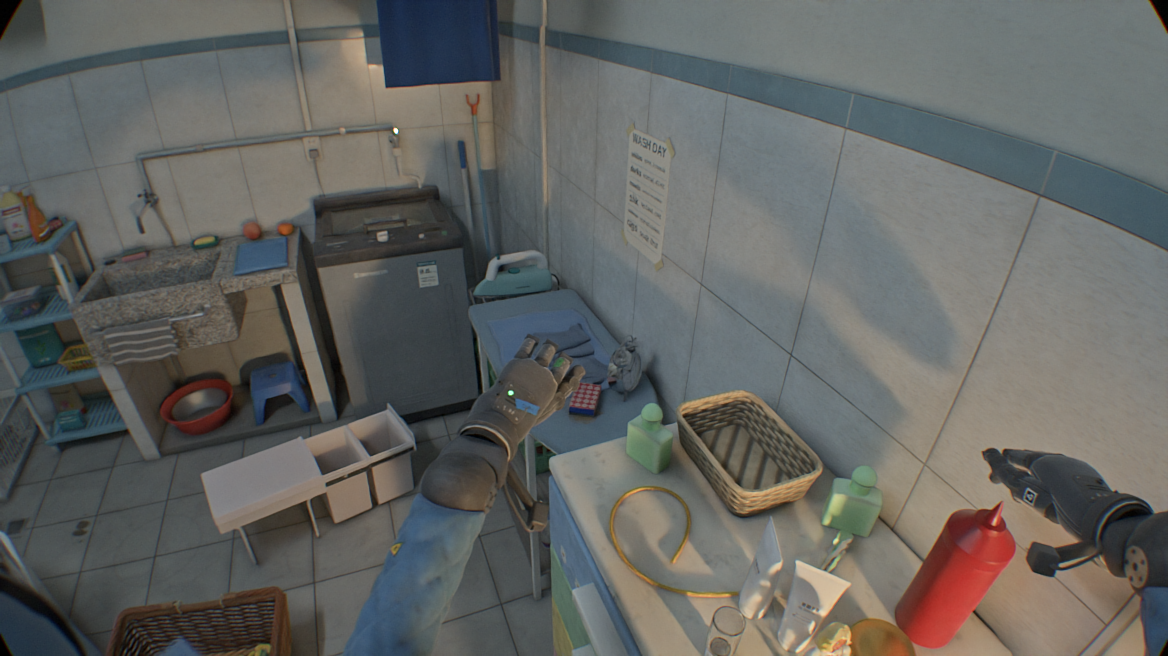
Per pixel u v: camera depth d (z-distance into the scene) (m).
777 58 0.895
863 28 0.728
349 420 2.618
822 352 0.928
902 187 0.723
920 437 0.771
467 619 1.798
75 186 2.090
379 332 2.293
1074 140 0.515
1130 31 0.427
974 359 0.671
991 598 0.691
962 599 0.605
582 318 1.803
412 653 0.428
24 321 2.001
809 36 0.821
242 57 2.130
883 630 0.641
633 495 0.888
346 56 2.285
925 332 0.734
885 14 0.691
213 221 2.399
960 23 0.599
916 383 0.762
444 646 1.716
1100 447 0.537
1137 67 0.433
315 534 2.061
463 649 1.710
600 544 0.809
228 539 2.014
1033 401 0.605
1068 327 0.554
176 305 2.055
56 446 2.300
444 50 1.991
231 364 2.761
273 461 1.963
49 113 1.913
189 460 2.351
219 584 1.849
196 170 2.268
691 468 0.940
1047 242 0.559
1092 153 0.500
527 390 0.630
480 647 1.718
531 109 2.098
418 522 0.484
